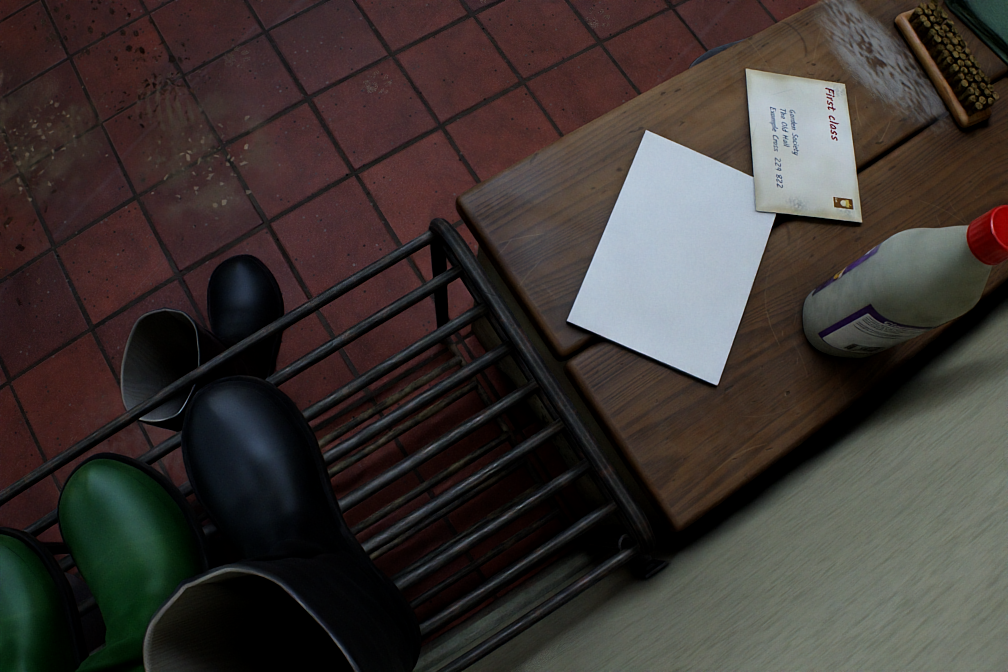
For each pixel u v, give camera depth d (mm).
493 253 743
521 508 689
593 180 764
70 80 1259
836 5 836
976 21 833
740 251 750
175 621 345
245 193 1232
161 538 612
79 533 608
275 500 600
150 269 1195
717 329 730
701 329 729
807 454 786
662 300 733
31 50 1268
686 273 741
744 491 822
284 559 424
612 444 727
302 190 1240
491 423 1177
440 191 1254
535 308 731
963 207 788
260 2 1315
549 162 765
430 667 978
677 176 763
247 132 1258
